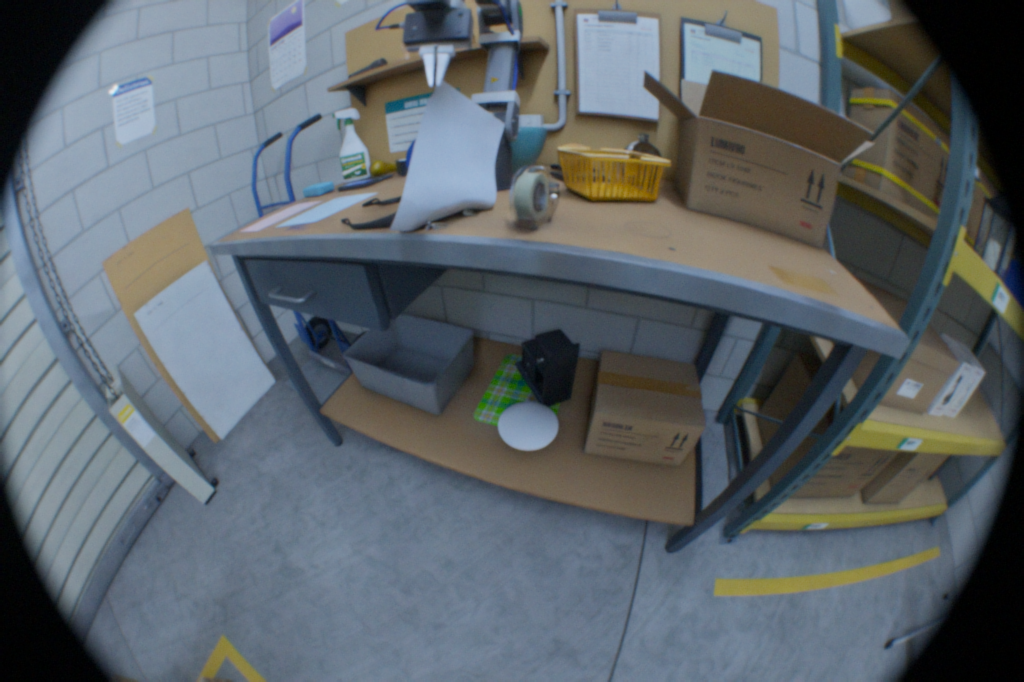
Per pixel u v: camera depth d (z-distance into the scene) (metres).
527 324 1.280
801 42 0.310
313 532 0.840
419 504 0.965
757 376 1.008
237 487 0.928
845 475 0.534
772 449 0.411
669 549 0.744
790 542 0.653
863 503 0.525
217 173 0.980
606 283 0.310
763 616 0.487
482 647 0.586
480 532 0.886
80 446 0.374
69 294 0.364
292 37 0.728
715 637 0.494
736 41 0.393
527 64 0.662
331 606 0.640
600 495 0.758
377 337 1.167
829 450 0.418
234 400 1.192
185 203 0.865
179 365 0.914
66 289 0.344
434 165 0.348
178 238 0.869
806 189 0.337
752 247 0.341
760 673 0.329
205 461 0.997
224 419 1.129
